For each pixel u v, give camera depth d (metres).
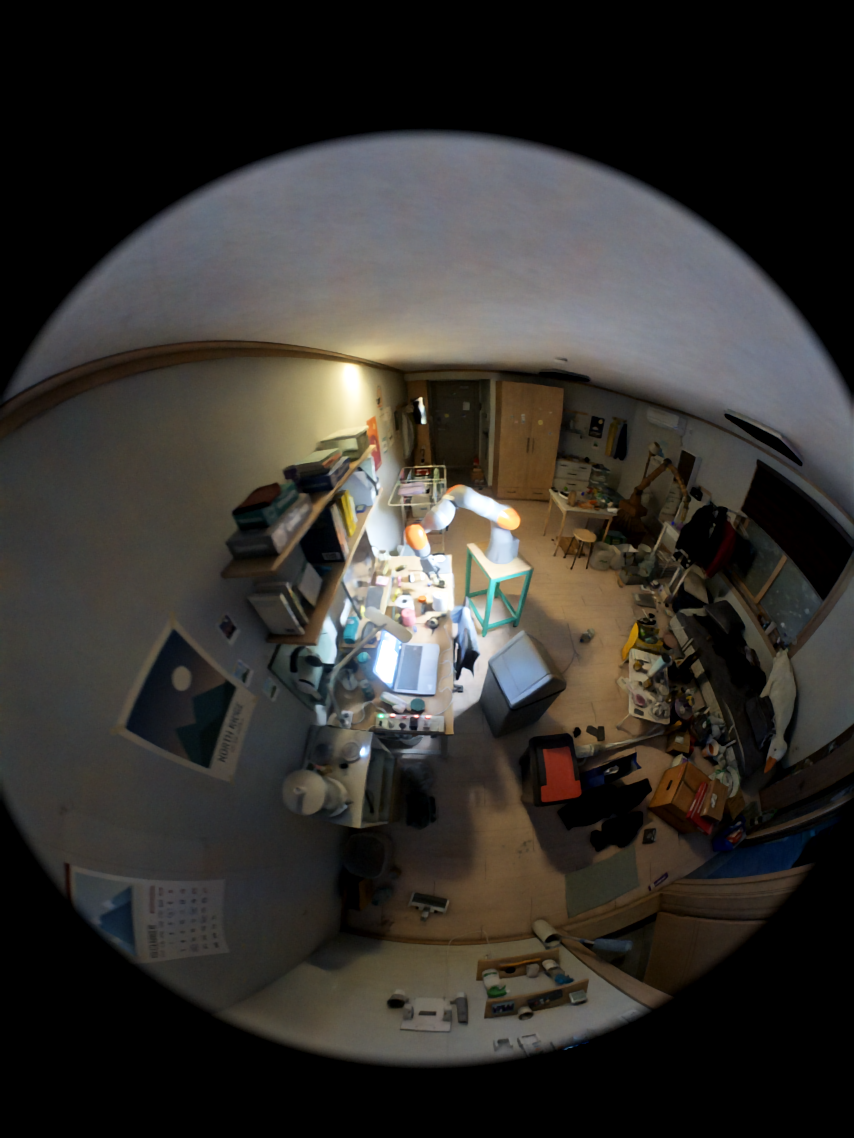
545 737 1.337
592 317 0.381
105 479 0.215
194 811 0.355
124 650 0.293
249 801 0.571
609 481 4.431
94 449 0.166
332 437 1.124
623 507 3.118
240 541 0.592
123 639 0.293
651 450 2.431
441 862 1.149
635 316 0.264
